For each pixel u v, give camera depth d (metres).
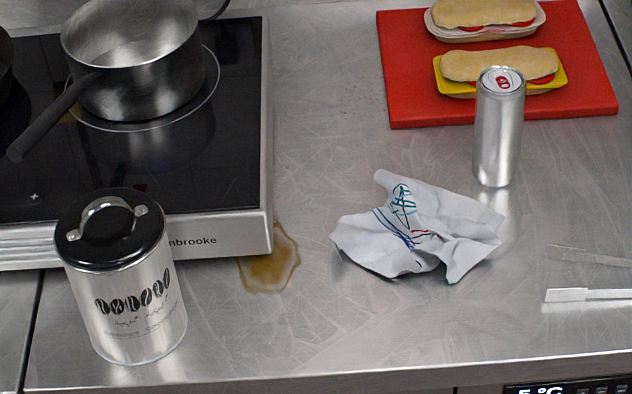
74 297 1.133
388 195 1.208
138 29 1.314
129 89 1.178
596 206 1.185
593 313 1.072
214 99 1.235
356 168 1.257
